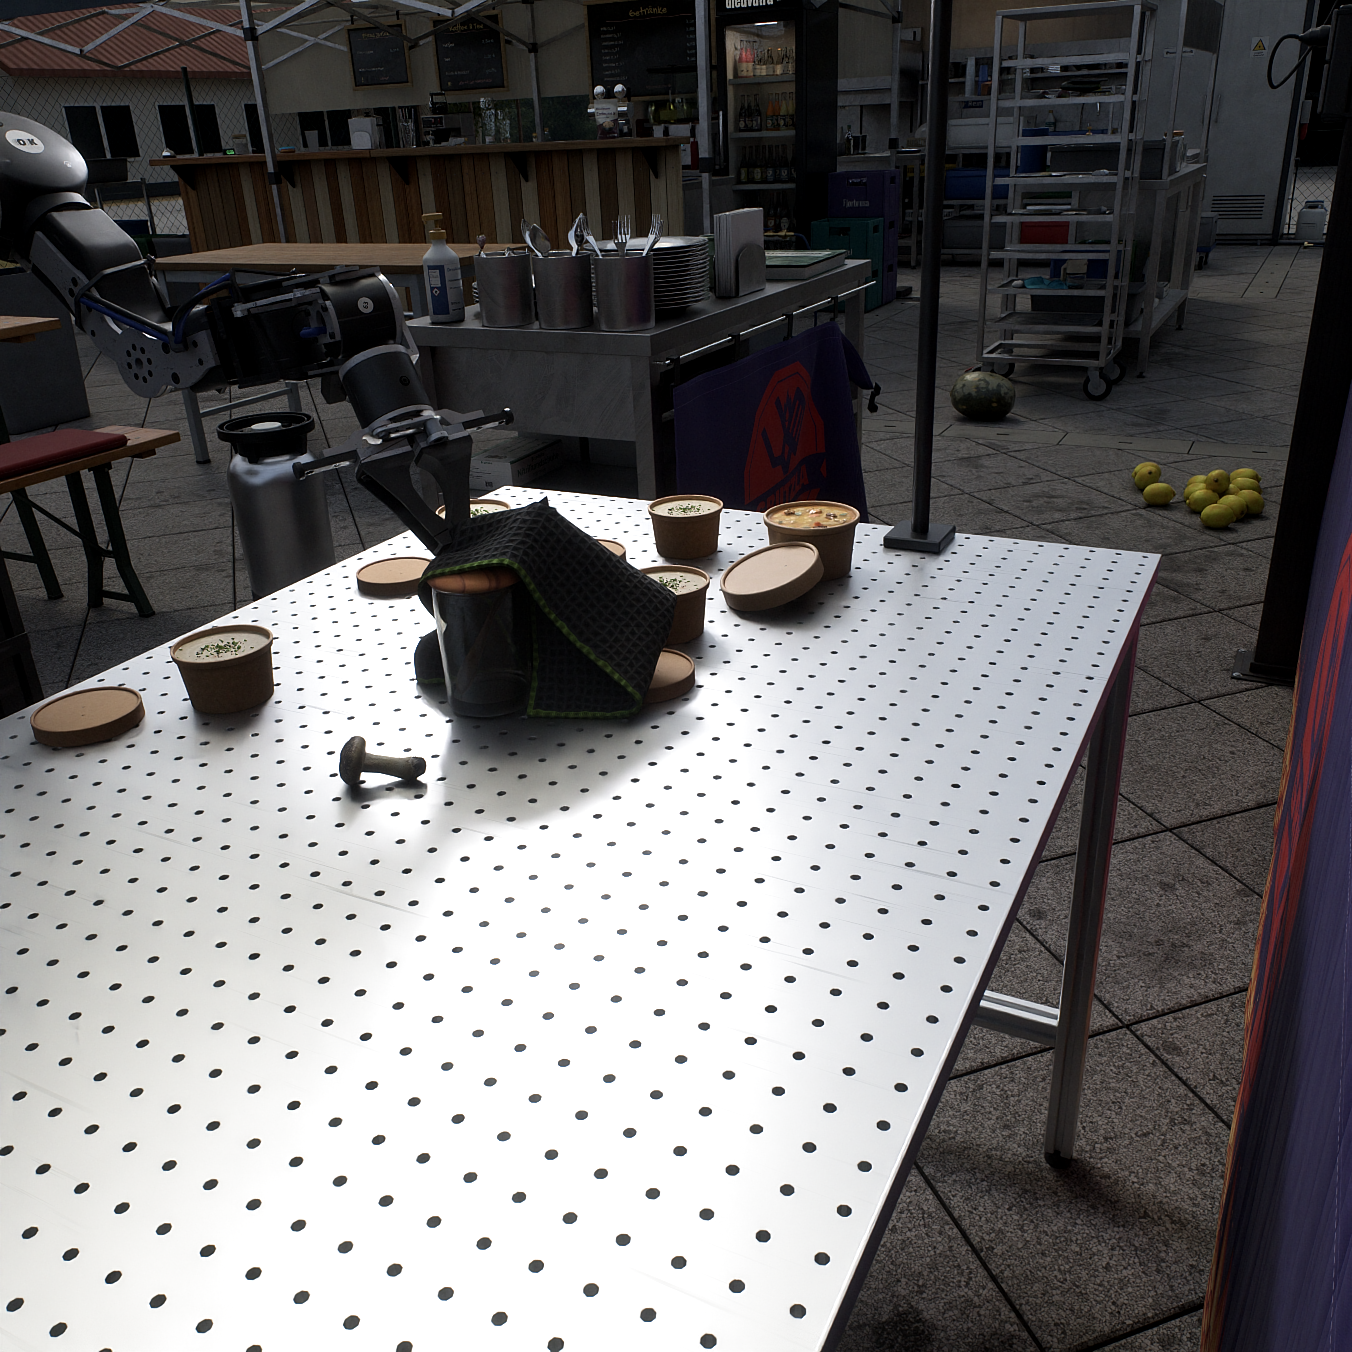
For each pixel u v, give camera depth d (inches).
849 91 451.97
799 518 46.33
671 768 32.99
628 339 86.81
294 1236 19.45
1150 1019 68.50
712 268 106.91
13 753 35.57
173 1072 23.02
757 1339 17.45
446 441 36.62
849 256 308.84
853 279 119.85
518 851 29.54
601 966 25.35
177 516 169.13
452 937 26.50
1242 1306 30.27
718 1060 22.67
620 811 31.05
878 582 45.35
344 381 36.20
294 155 284.55
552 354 93.04
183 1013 24.75
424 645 38.35
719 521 49.10
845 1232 19.06
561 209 265.88
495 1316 18.05
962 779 31.76
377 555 50.90
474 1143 21.07
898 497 162.15
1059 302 229.65
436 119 354.57
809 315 313.64
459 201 277.13
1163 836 84.88
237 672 36.91
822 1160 20.39
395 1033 23.74
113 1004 24.93
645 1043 23.17
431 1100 22.05
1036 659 38.43
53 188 40.88
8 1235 19.72
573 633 35.58
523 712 36.57
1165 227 267.39
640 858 29.02
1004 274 222.72
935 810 30.42
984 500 159.51
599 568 36.06
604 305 87.25
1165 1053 65.52
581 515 54.85
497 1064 22.83
